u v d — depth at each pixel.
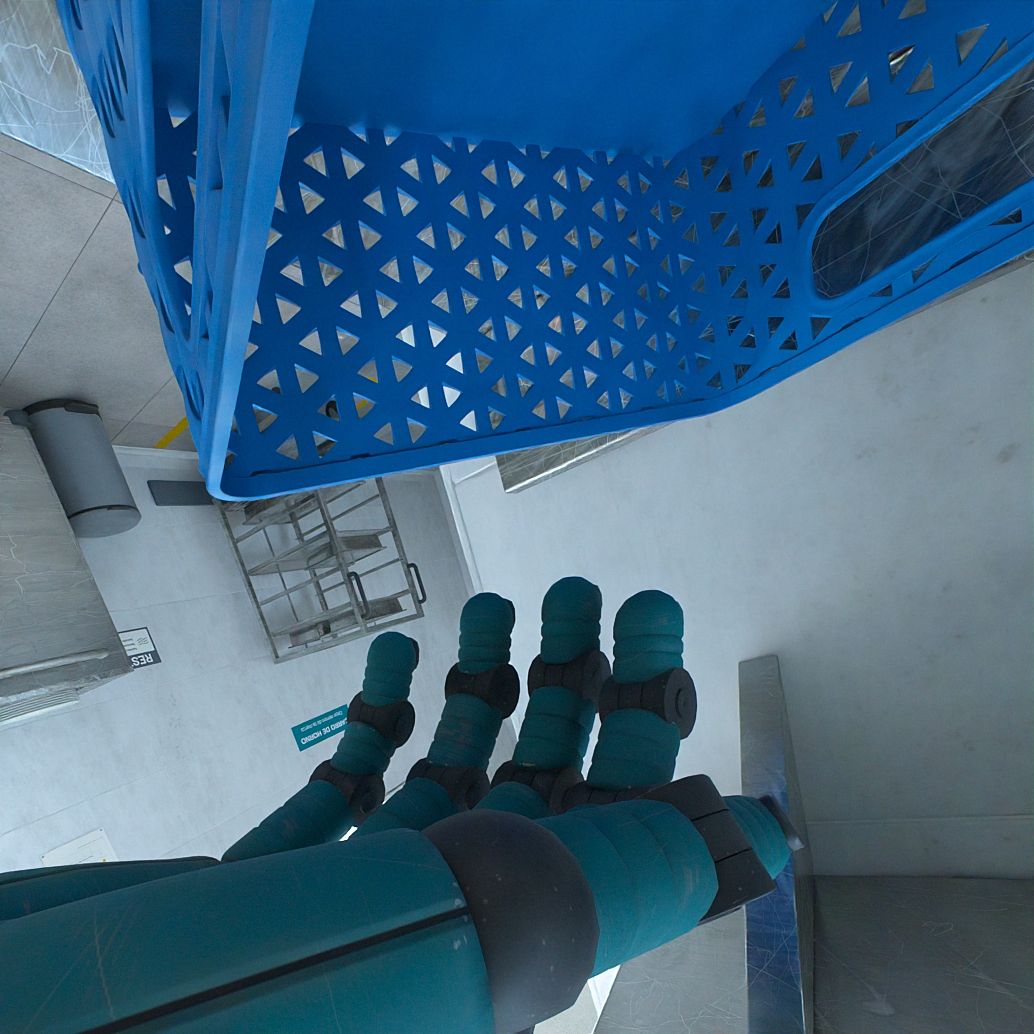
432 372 0.209
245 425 0.180
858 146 0.206
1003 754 0.325
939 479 0.298
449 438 0.215
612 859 0.057
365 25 0.156
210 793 2.345
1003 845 0.340
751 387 0.269
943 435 0.291
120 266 1.325
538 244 0.223
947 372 0.283
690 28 0.189
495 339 0.220
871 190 0.257
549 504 0.410
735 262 0.254
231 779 2.433
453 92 0.185
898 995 0.285
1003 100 0.229
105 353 1.616
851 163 0.209
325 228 0.185
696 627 0.387
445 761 0.126
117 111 0.121
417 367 0.206
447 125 0.196
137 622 2.179
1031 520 0.286
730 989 0.322
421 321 0.204
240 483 0.179
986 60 0.175
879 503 0.314
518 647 0.466
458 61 0.175
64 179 1.077
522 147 0.217
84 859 1.931
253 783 2.520
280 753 2.659
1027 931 0.299
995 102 0.231
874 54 0.193
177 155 0.163
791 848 0.086
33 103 0.154
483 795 0.131
